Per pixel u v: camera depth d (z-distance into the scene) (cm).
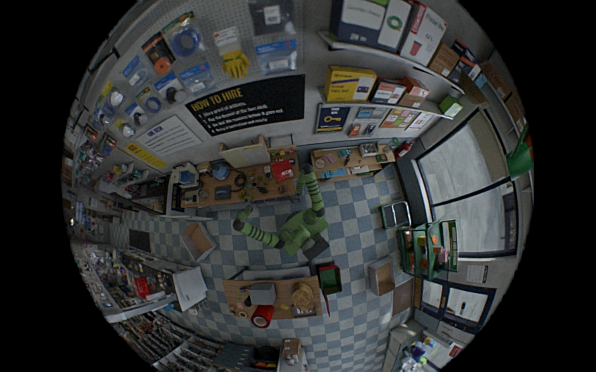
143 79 32.1
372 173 256.6
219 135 127.1
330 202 247.6
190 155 145.8
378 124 145.7
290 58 55.8
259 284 133.8
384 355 102.4
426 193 188.3
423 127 150.8
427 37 24.3
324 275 192.5
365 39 38.6
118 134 58.3
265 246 224.1
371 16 26.1
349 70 64.2
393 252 209.9
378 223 231.1
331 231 230.7
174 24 16.8
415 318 129.6
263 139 146.9
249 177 174.8
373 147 188.1
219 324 159.2
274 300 120.2
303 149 185.8
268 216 241.6
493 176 47.5
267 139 151.6
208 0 18.0
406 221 213.0
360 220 234.9
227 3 24.3
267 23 31.9
